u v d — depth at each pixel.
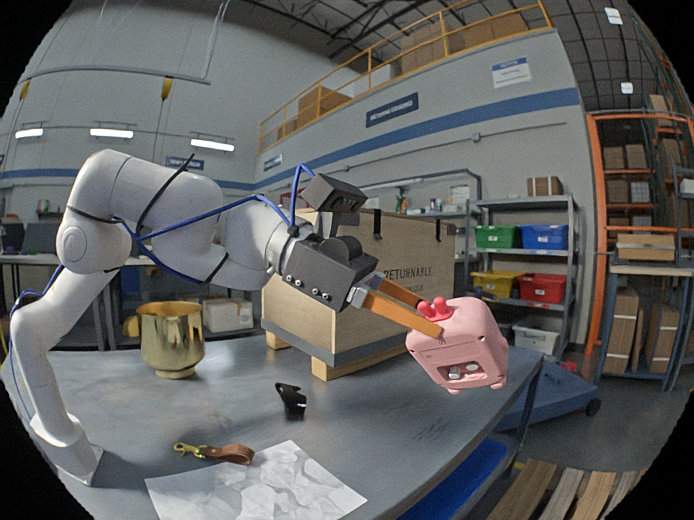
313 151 5.757
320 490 0.352
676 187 1.301
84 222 0.247
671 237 1.317
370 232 0.806
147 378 0.630
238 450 0.396
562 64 2.169
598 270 2.092
